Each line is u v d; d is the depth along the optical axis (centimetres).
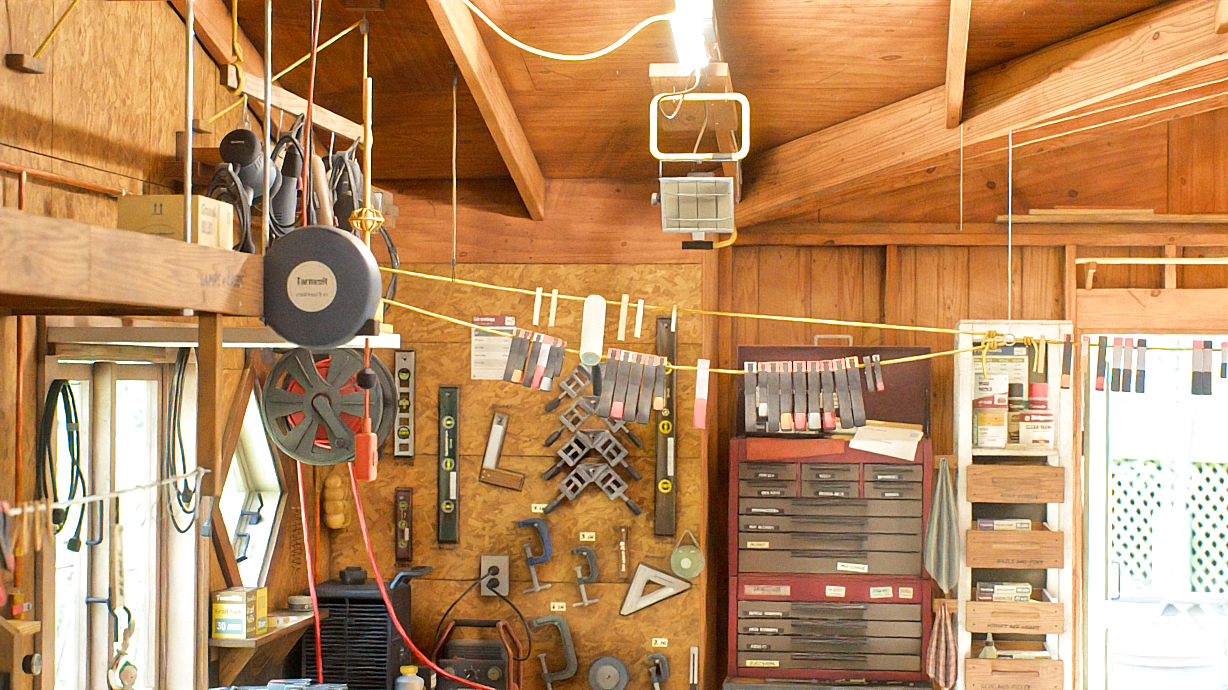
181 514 611.6
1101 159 807.3
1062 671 727.8
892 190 815.8
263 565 677.3
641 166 736.0
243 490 691.4
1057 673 728.0
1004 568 788.8
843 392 635.8
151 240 387.6
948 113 641.6
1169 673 922.0
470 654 734.5
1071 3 598.5
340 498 735.6
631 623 745.3
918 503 753.5
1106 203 806.9
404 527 752.9
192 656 610.7
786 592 758.0
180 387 579.7
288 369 660.6
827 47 633.6
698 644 742.7
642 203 747.0
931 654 731.2
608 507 746.8
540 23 624.4
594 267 748.5
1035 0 597.5
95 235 360.4
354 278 454.3
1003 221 795.2
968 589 733.6
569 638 745.3
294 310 455.3
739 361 793.2
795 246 819.6
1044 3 599.1
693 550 740.0
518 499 750.4
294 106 537.3
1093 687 839.4
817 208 809.5
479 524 751.8
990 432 745.0
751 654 759.2
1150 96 693.9
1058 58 622.3
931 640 732.4
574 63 651.9
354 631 696.5
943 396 812.6
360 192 594.7
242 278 441.9
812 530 757.5
